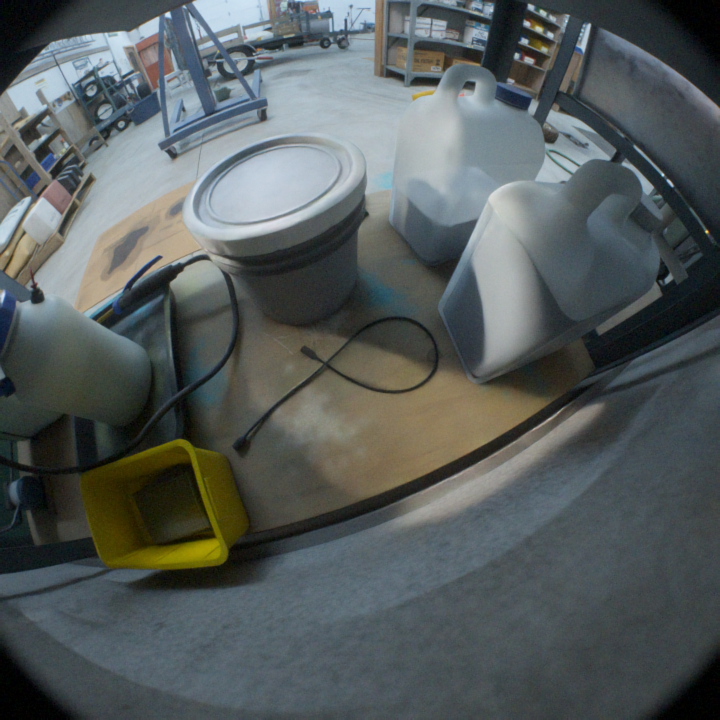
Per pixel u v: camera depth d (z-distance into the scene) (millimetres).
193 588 233
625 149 213
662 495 84
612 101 174
